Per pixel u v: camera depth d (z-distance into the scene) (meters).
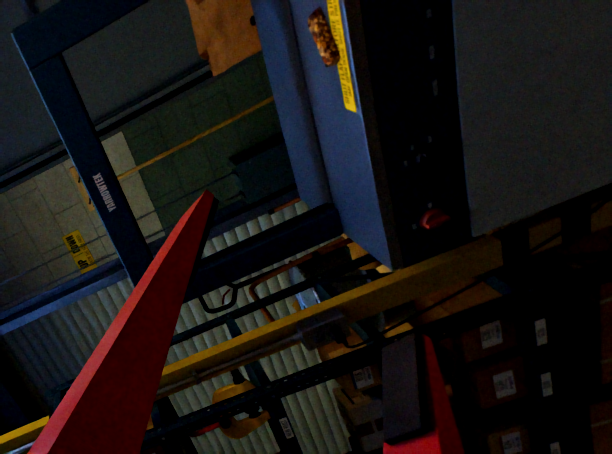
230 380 4.315
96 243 3.713
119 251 1.618
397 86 1.197
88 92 3.321
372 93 1.199
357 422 1.843
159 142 3.402
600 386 1.804
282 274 3.860
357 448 2.021
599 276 1.475
